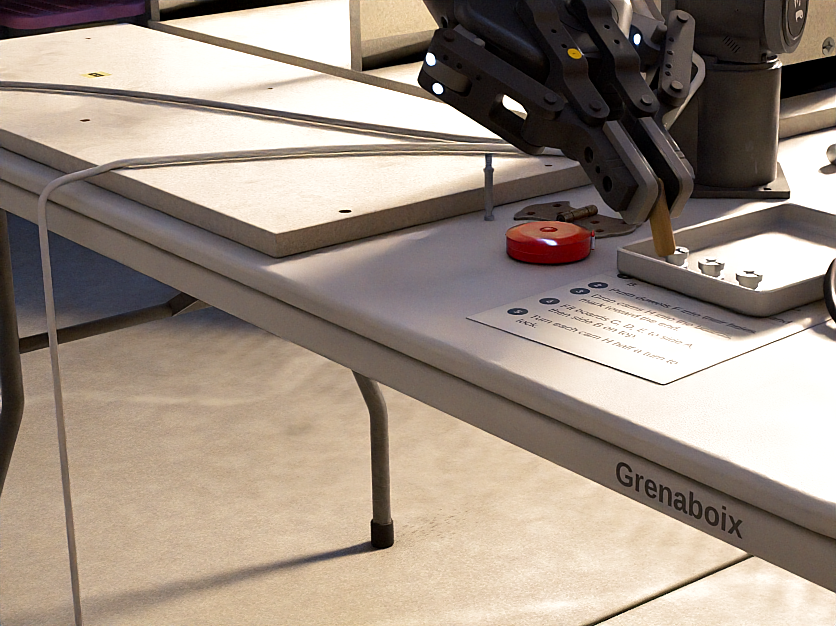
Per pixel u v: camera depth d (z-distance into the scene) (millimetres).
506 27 716
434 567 2030
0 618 1786
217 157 1236
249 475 2281
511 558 2048
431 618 1918
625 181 680
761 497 762
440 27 757
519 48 713
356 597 1966
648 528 2114
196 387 2576
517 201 1184
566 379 875
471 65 694
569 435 863
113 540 2111
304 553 2070
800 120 1342
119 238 1196
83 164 1251
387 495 2060
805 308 967
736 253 1054
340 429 2418
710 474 784
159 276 1162
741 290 952
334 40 1665
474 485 2239
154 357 2697
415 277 1034
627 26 743
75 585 1322
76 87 1461
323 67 1565
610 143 693
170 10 1785
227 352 2712
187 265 1130
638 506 2172
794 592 1957
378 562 2044
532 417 883
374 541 2078
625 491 838
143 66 1564
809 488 751
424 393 952
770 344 917
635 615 1915
